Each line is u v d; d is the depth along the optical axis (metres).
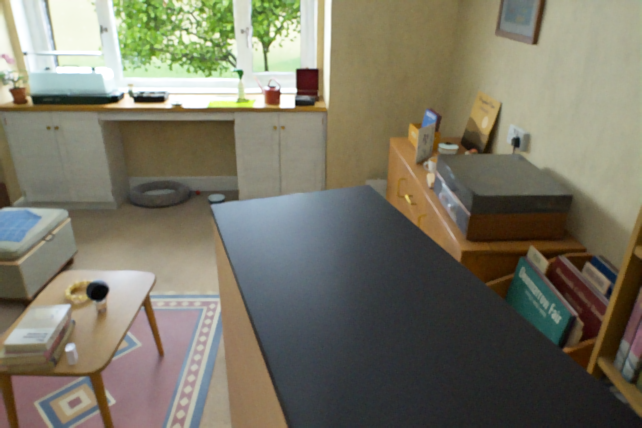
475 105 2.700
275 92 3.319
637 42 1.467
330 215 1.278
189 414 1.918
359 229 1.208
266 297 0.943
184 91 3.632
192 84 3.764
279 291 0.962
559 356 0.806
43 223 2.616
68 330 1.676
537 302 1.475
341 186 3.493
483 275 1.758
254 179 3.564
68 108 3.233
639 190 1.466
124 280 2.005
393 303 0.932
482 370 0.774
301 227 1.213
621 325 1.179
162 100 3.364
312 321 0.878
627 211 1.520
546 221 1.722
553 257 1.743
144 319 2.448
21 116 3.258
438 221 1.976
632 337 1.121
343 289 0.971
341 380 0.749
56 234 2.696
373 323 0.876
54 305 1.681
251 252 1.098
